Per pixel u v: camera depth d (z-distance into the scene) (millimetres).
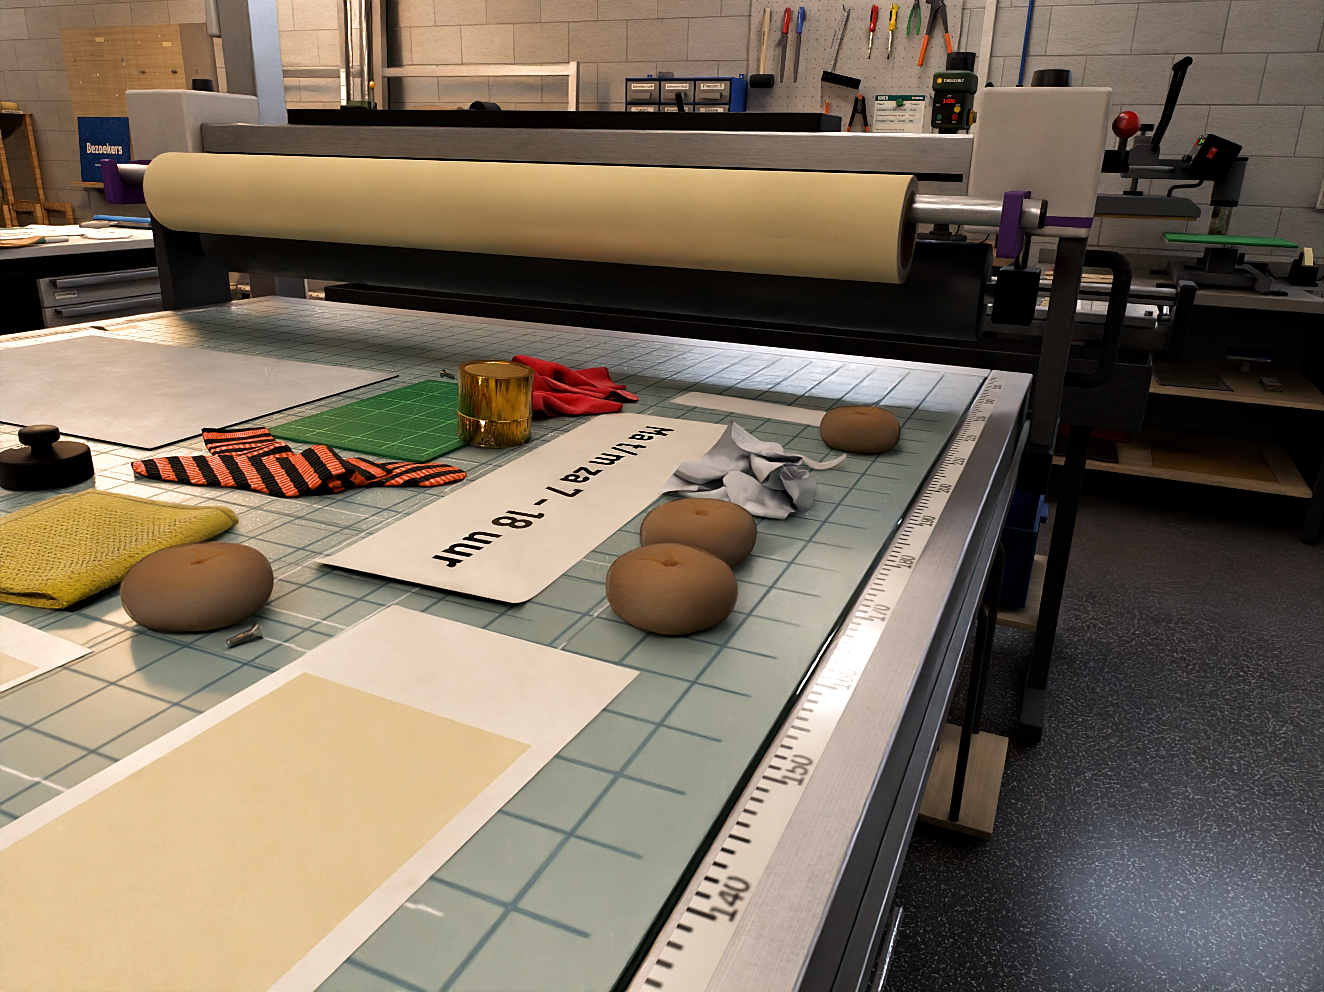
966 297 1244
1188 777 2000
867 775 486
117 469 912
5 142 6383
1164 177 3506
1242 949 1560
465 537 771
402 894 399
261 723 515
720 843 435
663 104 4335
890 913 1615
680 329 2103
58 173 6266
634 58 4496
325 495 859
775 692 560
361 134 1552
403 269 1597
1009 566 2214
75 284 2987
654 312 2292
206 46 5416
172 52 5527
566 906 396
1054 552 2101
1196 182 3739
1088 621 2679
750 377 1373
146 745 493
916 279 1265
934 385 1355
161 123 1684
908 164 1230
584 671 576
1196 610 2765
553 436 1058
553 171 1279
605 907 396
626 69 4527
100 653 582
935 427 1137
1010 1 3815
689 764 491
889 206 1096
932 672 666
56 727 507
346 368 1347
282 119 1980
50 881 401
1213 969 1519
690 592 609
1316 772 2028
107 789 459
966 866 1728
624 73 4537
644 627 615
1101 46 3735
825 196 1127
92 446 979
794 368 1441
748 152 1308
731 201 1168
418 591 676
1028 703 2143
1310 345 3681
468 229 1330
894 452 1034
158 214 1563
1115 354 1263
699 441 1052
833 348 1977
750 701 550
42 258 2923
